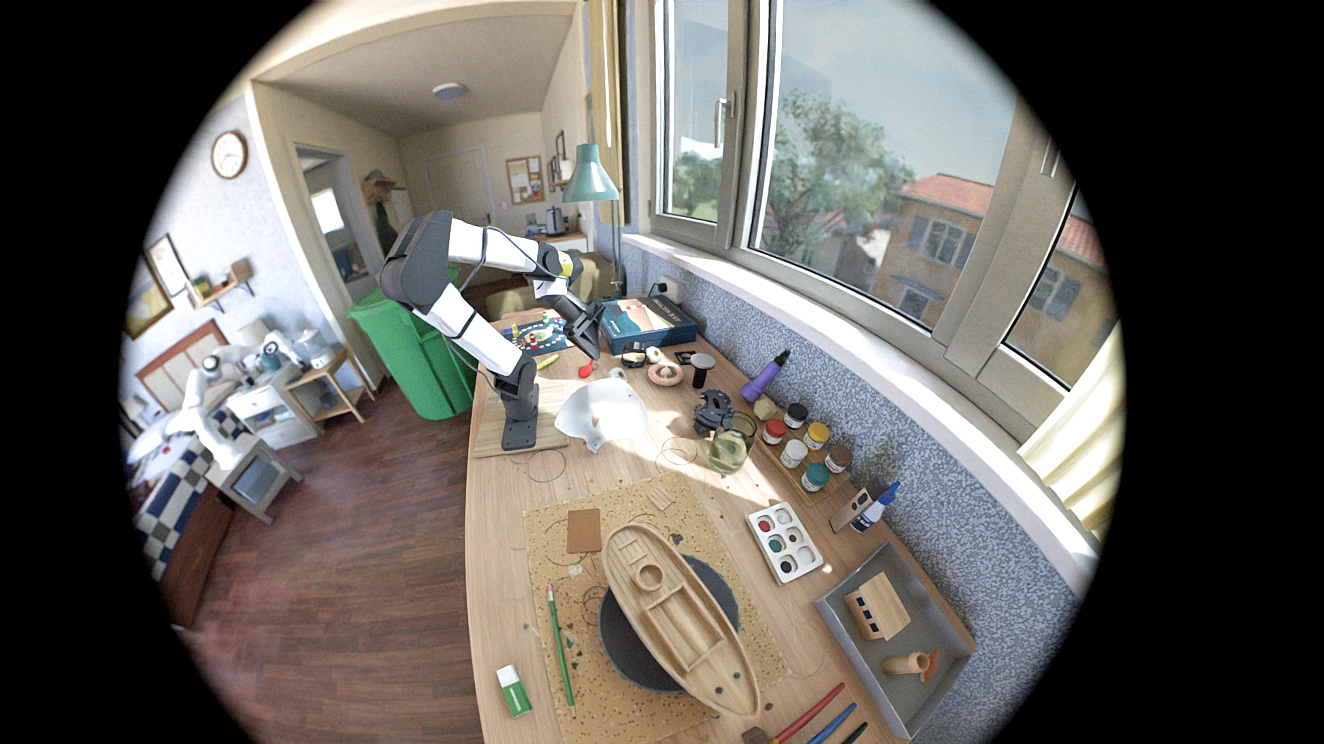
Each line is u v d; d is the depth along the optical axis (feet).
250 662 1.353
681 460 1.652
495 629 0.953
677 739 0.631
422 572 3.095
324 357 4.467
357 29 1.521
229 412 3.470
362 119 4.743
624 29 1.980
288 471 3.711
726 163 1.926
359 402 6.086
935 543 0.917
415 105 5.314
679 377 2.164
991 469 0.584
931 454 0.950
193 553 1.763
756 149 1.686
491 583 1.112
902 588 0.894
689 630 0.797
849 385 1.391
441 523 3.708
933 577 0.905
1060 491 0.333
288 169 2.711
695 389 2.159
